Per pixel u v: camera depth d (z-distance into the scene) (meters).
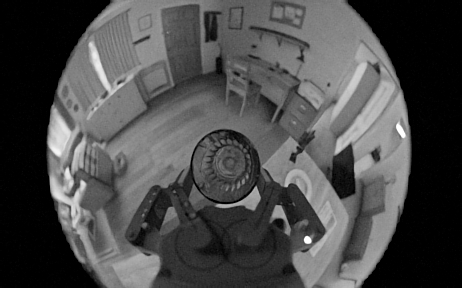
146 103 1.955
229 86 1.578
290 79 1.241
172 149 1.414
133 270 0.171
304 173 0.509
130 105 1.464
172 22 0.994
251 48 1.652
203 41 1.816
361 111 0.889
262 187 0.103
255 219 0.054
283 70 1.346
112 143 1.382
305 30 0.659
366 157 1.654
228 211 0.067
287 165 0.551
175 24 1.075
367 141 0.632
